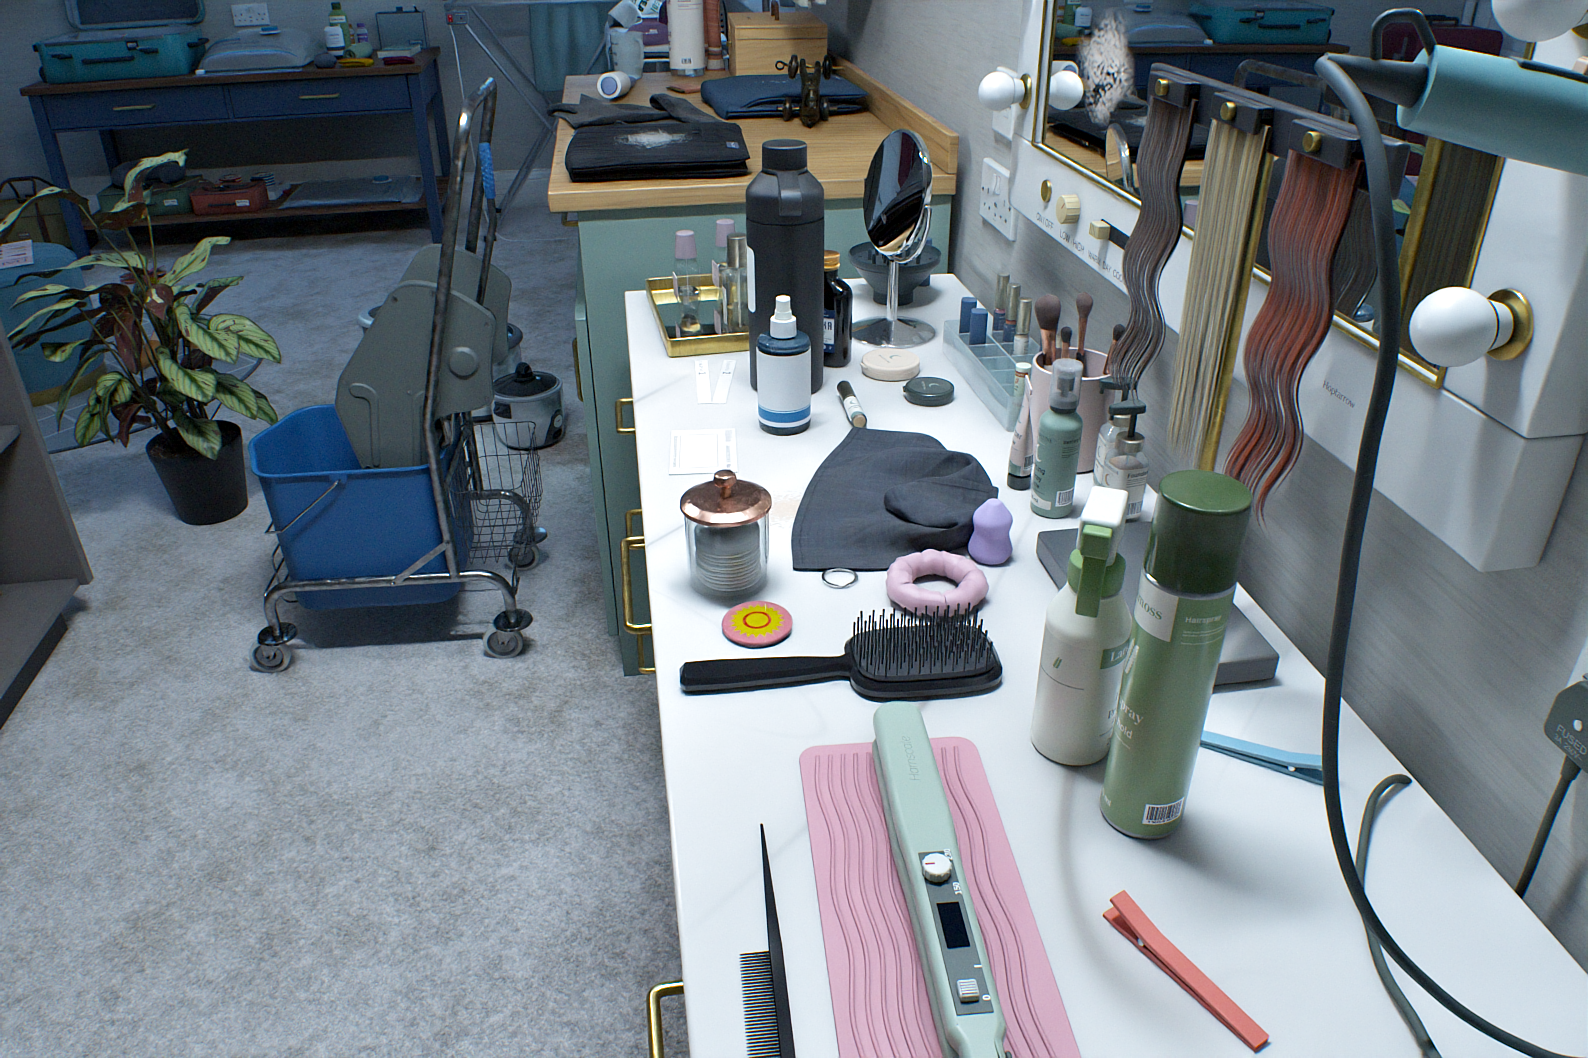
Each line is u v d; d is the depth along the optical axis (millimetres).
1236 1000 598
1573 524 637
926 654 837
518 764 1873
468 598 2311
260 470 1997
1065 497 1050
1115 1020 589
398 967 1514
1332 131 629
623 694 2036
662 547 1018
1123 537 979
